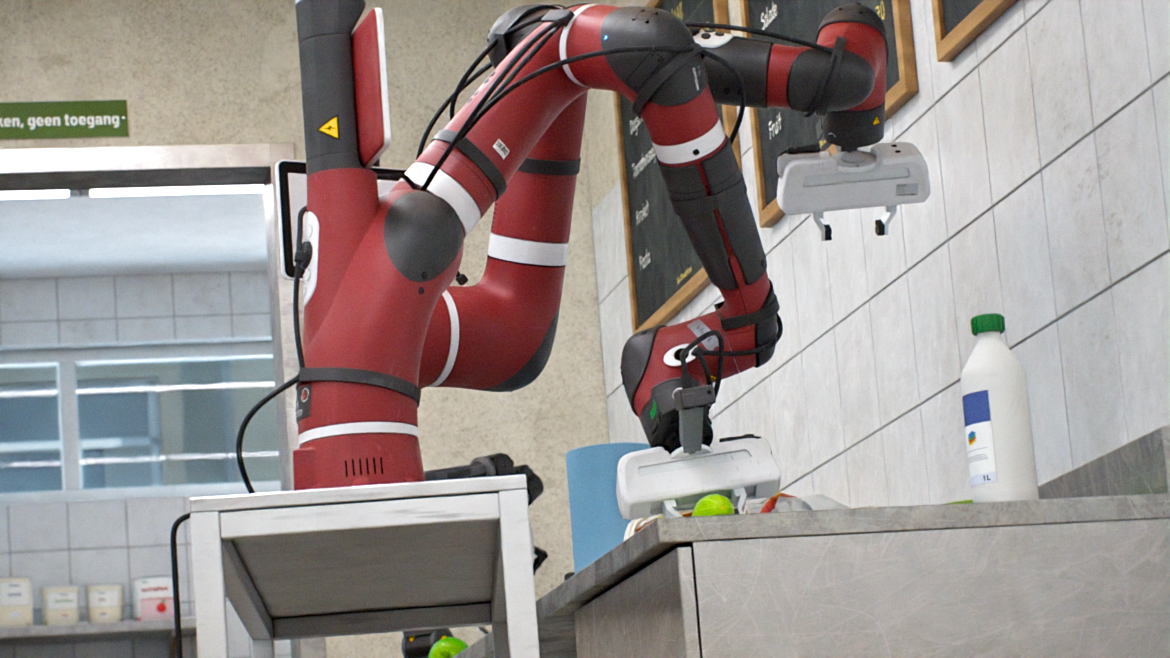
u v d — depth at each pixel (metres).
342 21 3.863
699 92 4.052
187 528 11.544
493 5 7.128
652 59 4.020
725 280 4.163
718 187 4.100
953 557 3.865
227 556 3.720
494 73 4.131
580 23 4.109
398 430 3.758
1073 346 4.289
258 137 6.965
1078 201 4.253
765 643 3.800
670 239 6.339
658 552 3.875
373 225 3.821
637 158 6.583
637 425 6.719
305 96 3.864
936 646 3.839
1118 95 4.107
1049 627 3.871
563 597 4.330
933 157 4.819
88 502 11.495
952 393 4.772
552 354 6.993
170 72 6.957
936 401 4.844
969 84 4.652
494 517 3.587
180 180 7.008
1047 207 4.365
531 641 3.560
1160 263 3.993
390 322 3.763
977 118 4.624
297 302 3.797
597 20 4.092
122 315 11.654
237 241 11.311
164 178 6.981
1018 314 4.488
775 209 5.579
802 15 5.409
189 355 11.742
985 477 4.057
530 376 4.480
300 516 3.580
